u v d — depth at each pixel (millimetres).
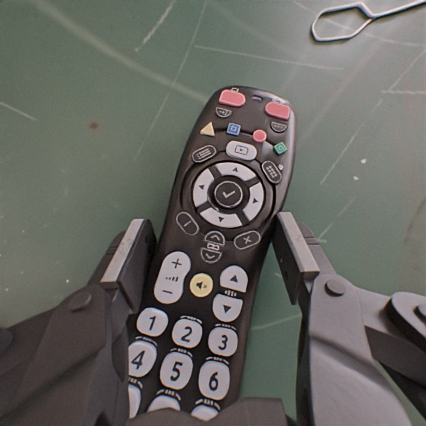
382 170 136
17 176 125
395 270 124
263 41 150
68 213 123
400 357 66
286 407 110
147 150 132
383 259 125
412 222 130
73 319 63
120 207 124
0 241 119
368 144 139
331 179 133
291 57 149
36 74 137
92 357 52
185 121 137
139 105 137
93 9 146
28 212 122
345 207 130
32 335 67
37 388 54
